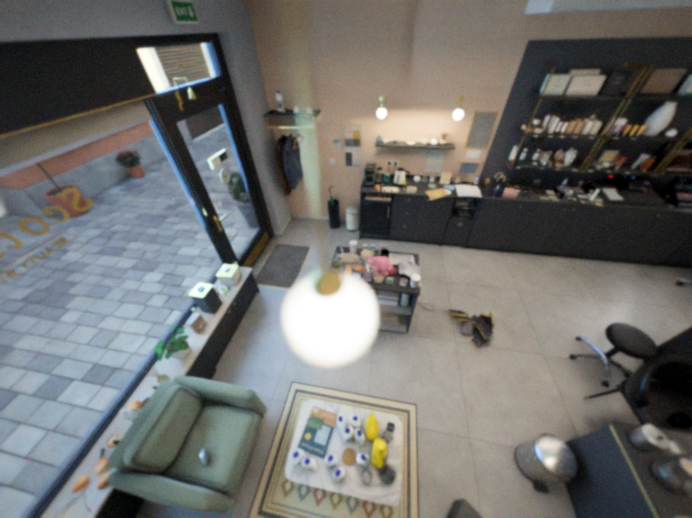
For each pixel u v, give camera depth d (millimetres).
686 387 1888
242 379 2528
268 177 3635
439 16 2555
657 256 3394
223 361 2670
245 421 1891
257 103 3155
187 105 2277
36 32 1211
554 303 3111
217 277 2923
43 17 1229
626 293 3197
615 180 3215
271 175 3719
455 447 2081
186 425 1771
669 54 2437
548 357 2616
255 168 3486
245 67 2840
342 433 1681
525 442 2094
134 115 1794
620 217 3130
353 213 4051
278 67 3103
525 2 2389
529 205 3233
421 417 2246
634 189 3097
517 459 1983
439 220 3618
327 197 4245
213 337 2497
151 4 1735
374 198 3592
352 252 2678
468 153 3379
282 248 4011
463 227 3645
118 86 1601
